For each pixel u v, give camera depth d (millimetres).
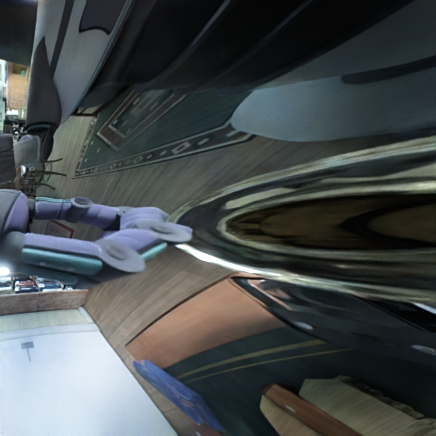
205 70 344
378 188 61
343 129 479
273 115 539
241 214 73
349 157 62
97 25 221
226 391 250
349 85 485
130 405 1005
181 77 344
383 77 464
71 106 297
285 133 523
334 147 594
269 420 221
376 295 59
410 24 357
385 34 360
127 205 1054
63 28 229
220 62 338
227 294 230
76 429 892
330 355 196
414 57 428
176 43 301
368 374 188
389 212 77
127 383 1085
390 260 60
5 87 4428
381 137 564
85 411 945
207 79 360
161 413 1021
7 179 226
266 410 221
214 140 751
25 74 4366
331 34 343
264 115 549
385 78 462
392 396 185
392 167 60
